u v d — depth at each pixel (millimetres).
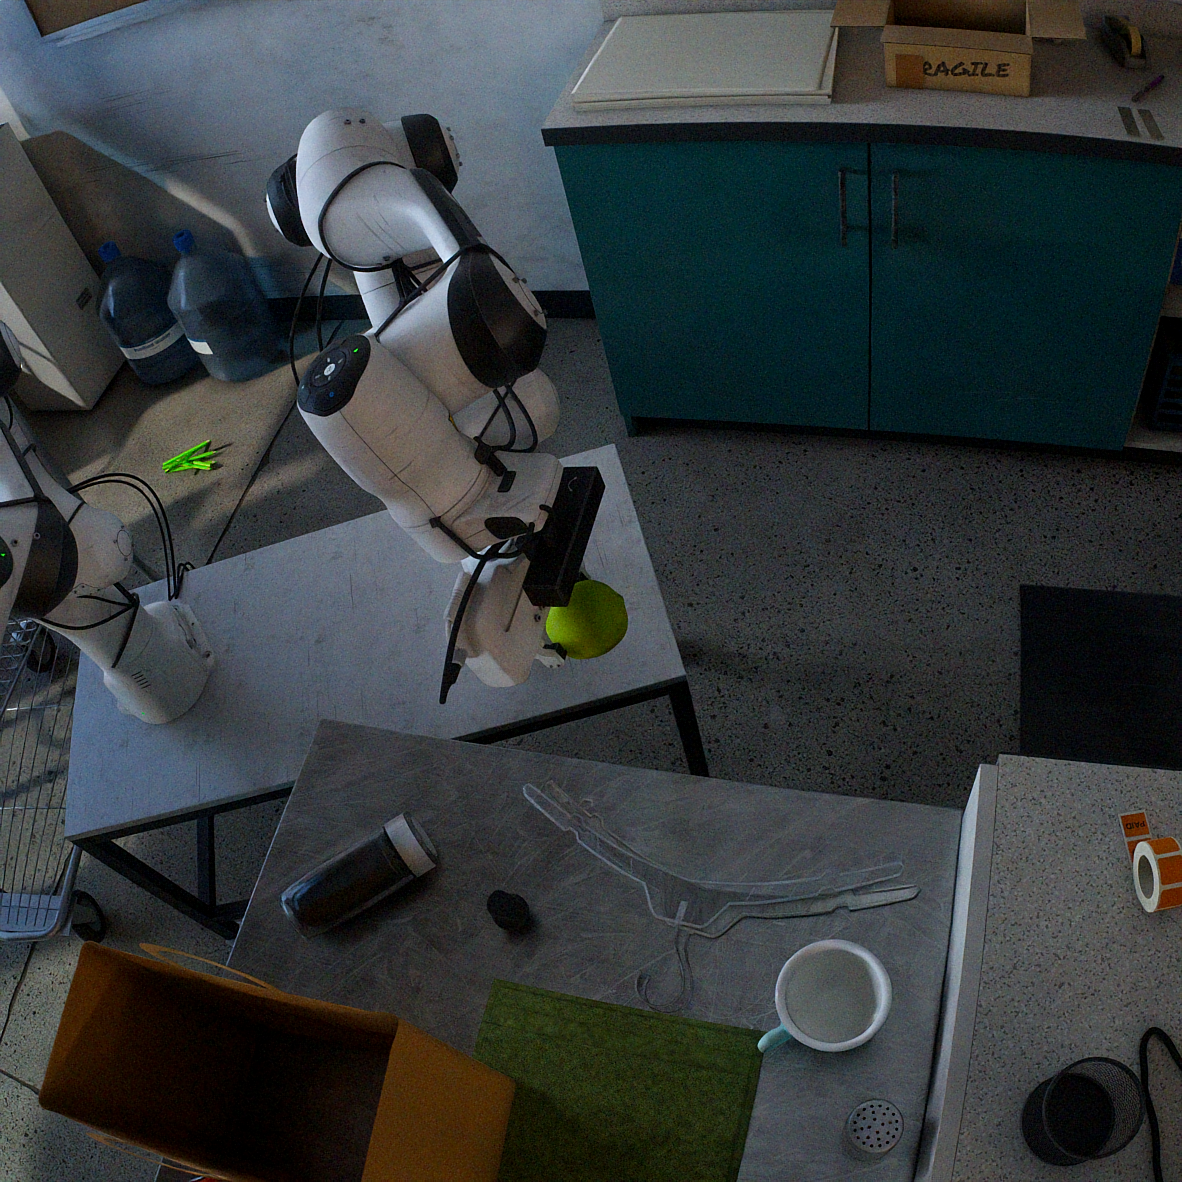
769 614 2126
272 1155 944
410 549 1581
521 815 1132
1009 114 1541
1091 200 1605
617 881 1067
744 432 2436
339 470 2625
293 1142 950
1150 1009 755
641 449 2464
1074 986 783
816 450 2362
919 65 1585
